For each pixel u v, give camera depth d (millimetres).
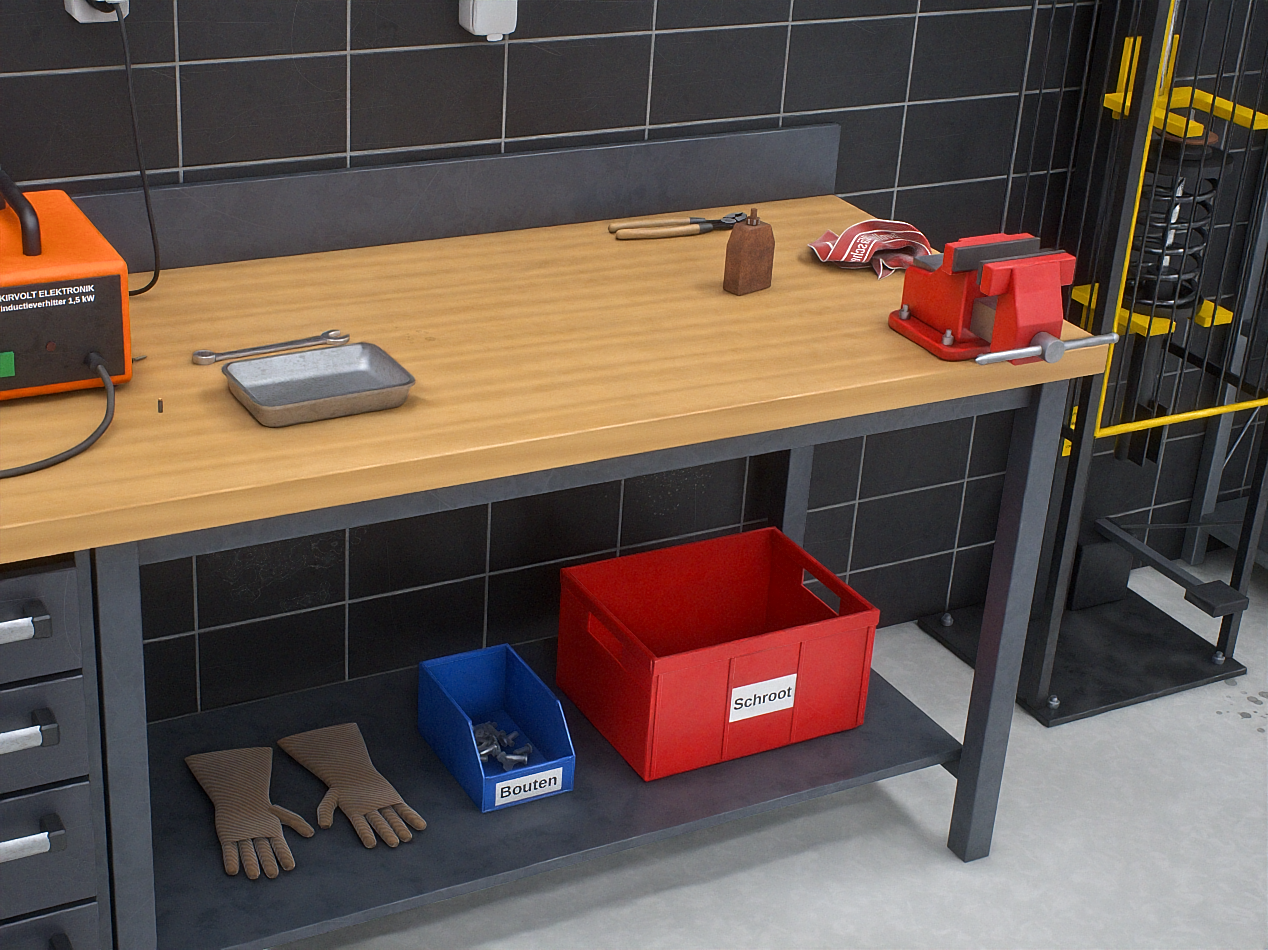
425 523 3299
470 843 2905
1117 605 4023
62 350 2426
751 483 3601
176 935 2682
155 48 2763
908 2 3336
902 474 3770
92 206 2791
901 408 2795
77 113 2748
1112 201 3583
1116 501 4088
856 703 3215
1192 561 4227
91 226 2526
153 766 3028
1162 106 3446
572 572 3211
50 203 2592
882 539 3815
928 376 2713
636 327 2796
